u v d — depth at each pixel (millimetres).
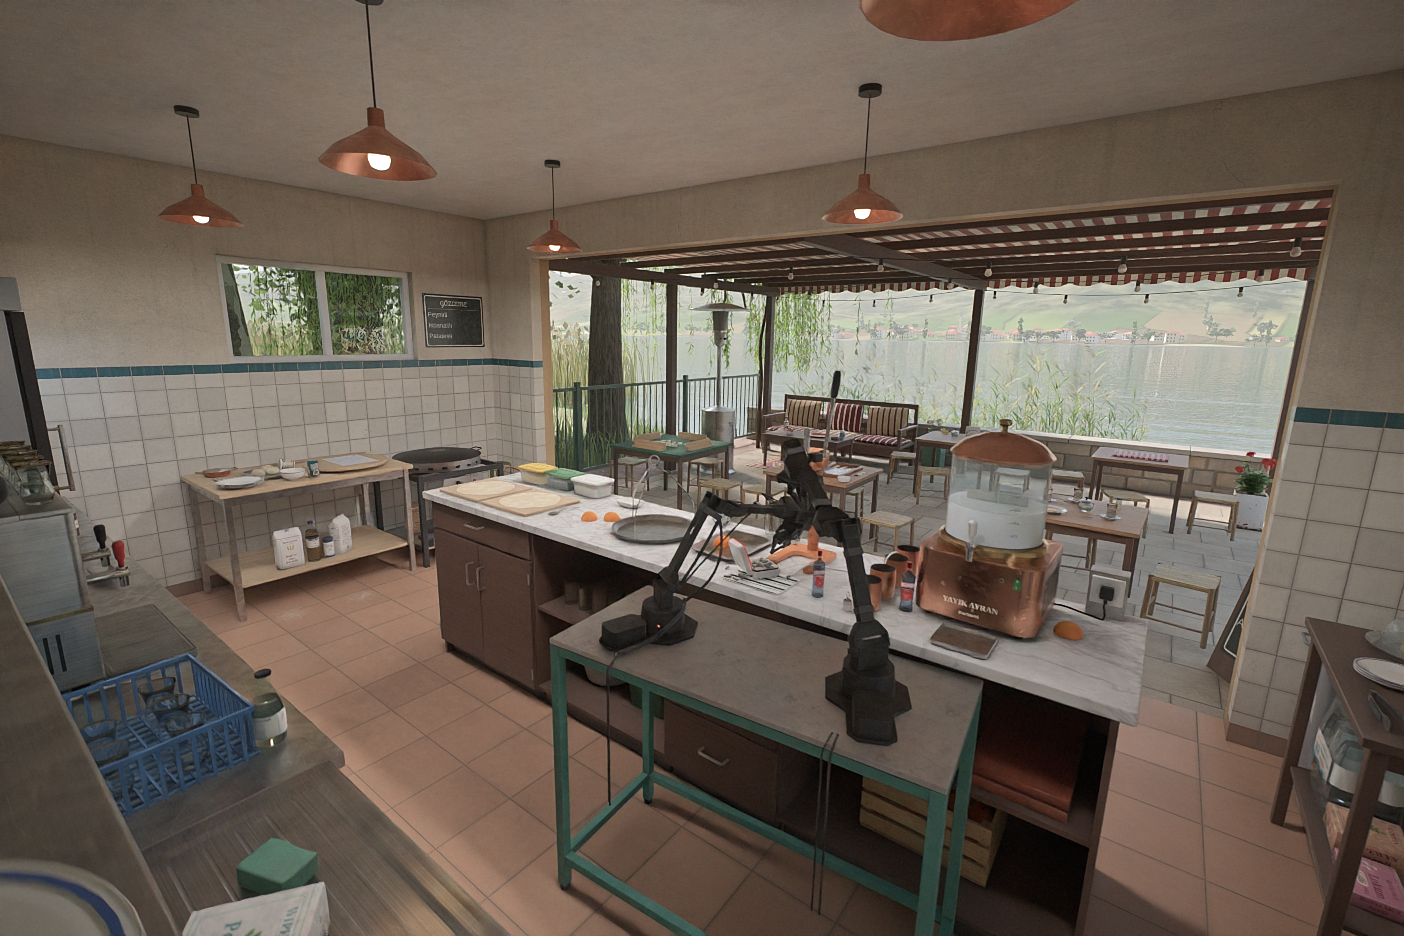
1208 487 6923
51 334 3424
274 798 1124
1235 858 2126
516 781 2433
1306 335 2498
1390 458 2324
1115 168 2693
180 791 1136
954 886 1711
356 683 3087
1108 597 1830
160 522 3913
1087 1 1770
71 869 228
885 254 4926
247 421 4212
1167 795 2417
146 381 3768
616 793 2378
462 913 908
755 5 1822
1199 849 2162
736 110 2675
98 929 207
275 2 1851
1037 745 1816
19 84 2520
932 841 1253
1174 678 3260
